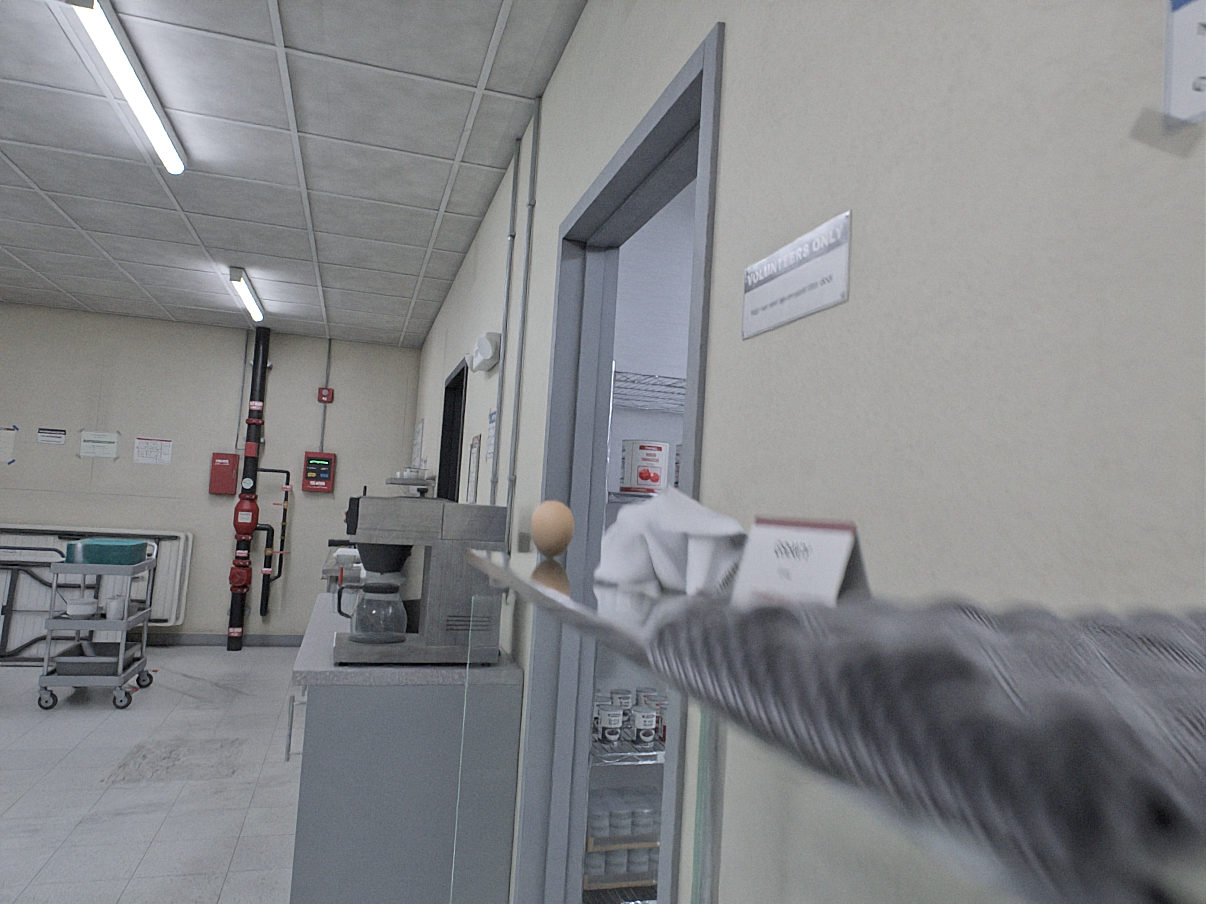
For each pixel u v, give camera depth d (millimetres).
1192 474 500
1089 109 594
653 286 3272
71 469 6604
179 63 2616
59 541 6436
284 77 2653
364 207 3837
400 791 2133
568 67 2327
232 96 2817
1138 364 540
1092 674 146
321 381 7203
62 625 4735
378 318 6267
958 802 121
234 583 6603
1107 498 555
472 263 4181
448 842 2163
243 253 4707
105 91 2827
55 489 6565
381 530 2183
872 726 140
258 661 6354
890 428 787
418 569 2569
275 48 2479
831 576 405
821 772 194
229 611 6745
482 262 3804
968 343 694
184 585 6689
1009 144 667
